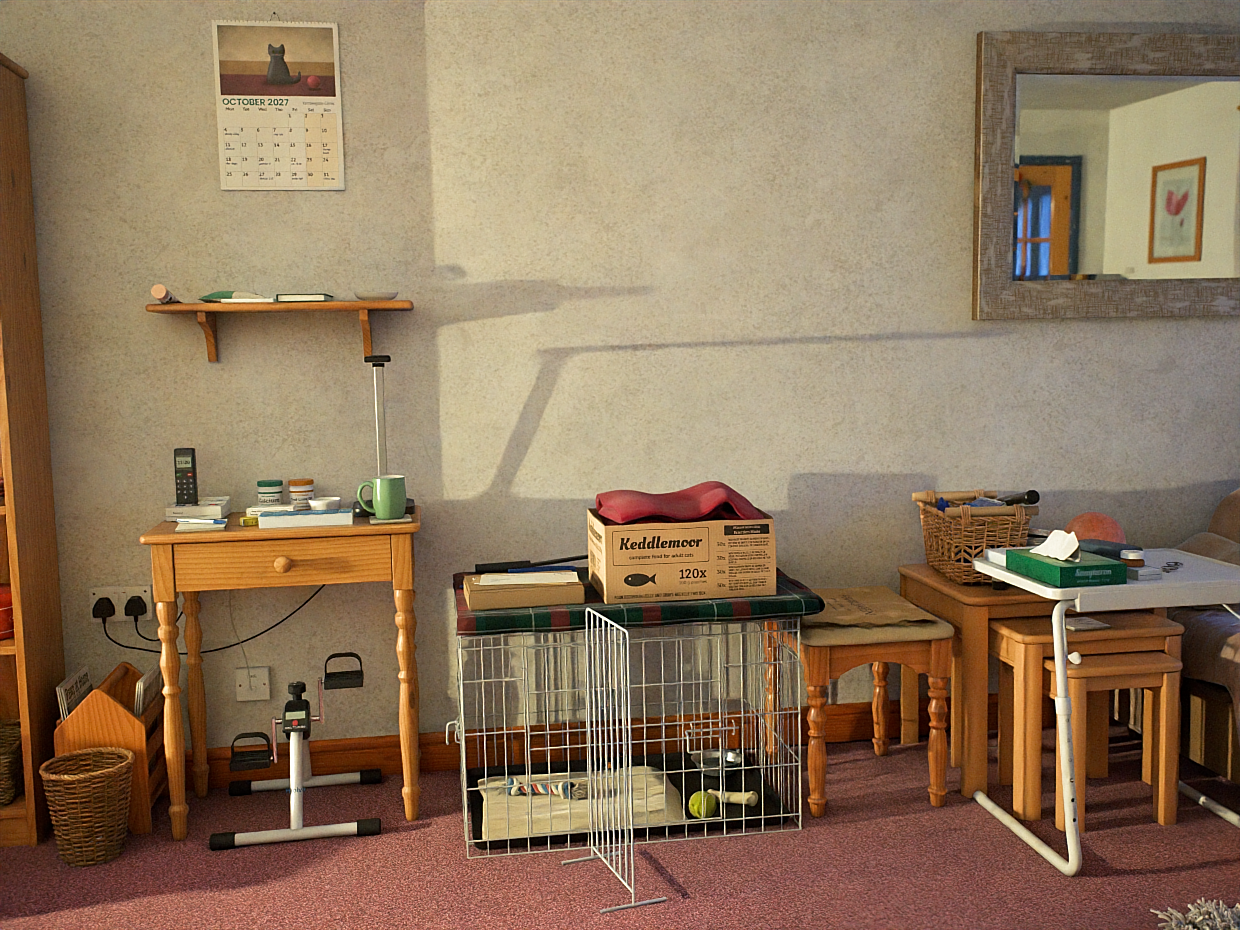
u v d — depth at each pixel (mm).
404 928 2350
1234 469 3521
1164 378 3460
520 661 3241
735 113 3195
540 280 3155
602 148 3149
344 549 2789
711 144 3193
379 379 2980
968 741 2944
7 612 2816
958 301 3341
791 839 2729
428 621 3192
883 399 3334
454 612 3201
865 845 2689
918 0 3245
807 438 3310
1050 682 2790
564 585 2681
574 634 3258
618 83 3140
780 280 3257
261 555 2761
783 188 3234
